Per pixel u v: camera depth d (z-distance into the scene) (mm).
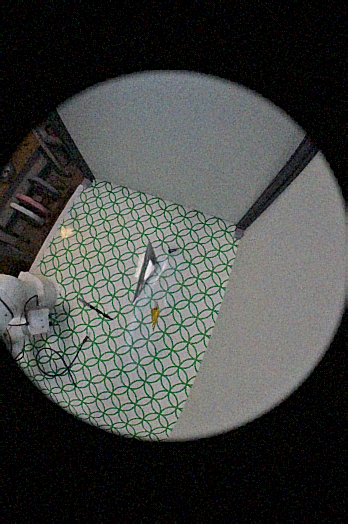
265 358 221
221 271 581
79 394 474
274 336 224
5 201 1313
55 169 1710
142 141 429
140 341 523
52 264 601
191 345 517
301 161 283
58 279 585
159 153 450
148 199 668
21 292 339
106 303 559
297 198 291
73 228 641
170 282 574
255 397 197
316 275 186
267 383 190
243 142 327
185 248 607
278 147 301
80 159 587
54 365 501
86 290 572
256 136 302
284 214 328
